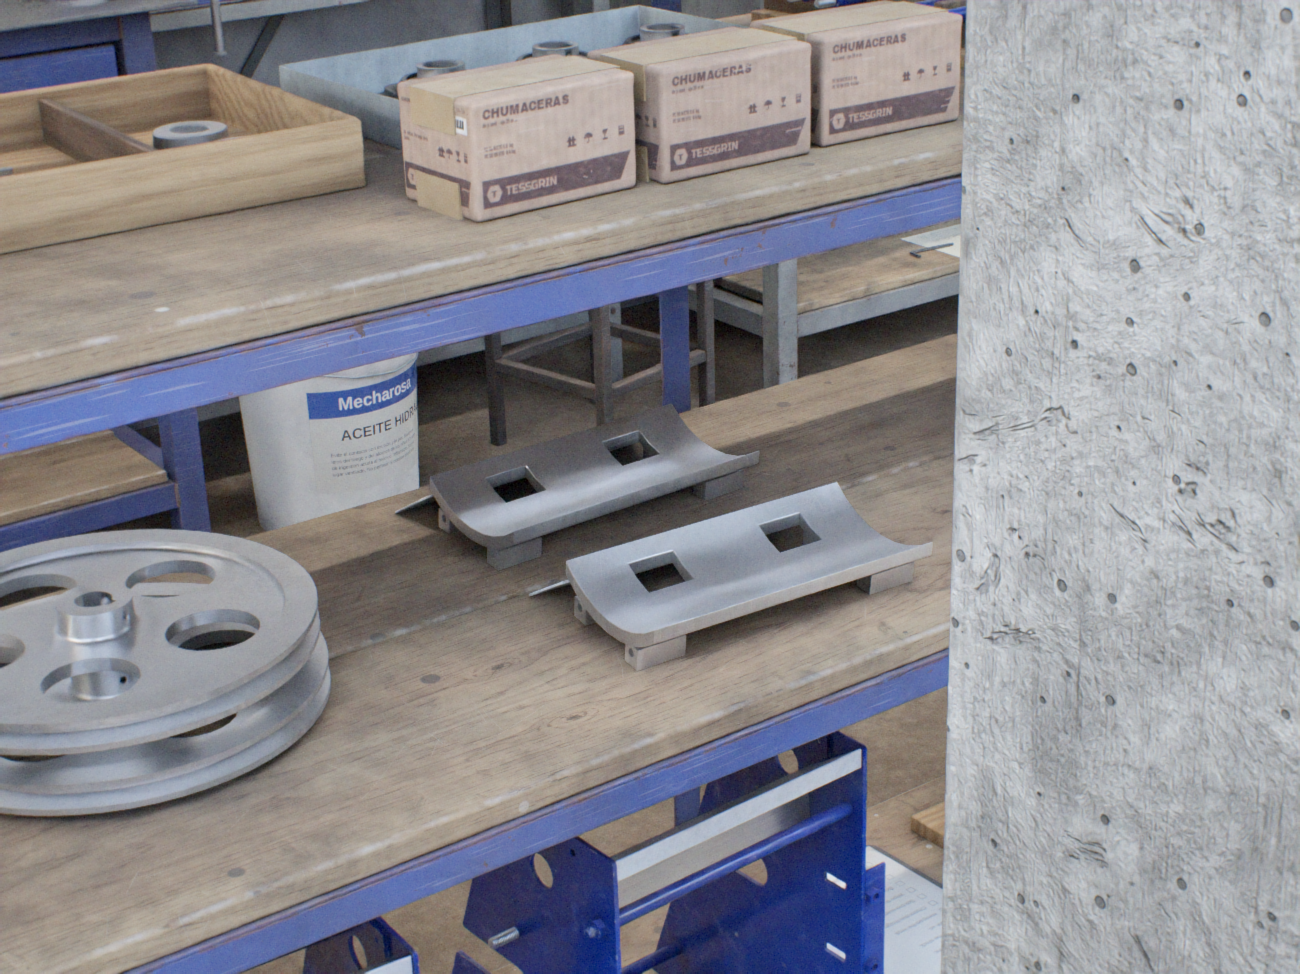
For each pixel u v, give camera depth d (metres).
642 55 1.385
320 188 1.376
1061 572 1.077
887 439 1.939
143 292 1.195
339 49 3.913
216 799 1.388
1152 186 0.966
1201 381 0.971
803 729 1.527
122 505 3.135
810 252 1.397
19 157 1.466
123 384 1.136
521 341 4.296
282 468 3.354
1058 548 1.075
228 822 1.361
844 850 1.793
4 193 1.261
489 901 1.756
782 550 1.722
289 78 1.586
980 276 1.071
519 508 1.750
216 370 1.166
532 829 1.402
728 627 1.597
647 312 4.445
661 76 1.348
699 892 1.983
